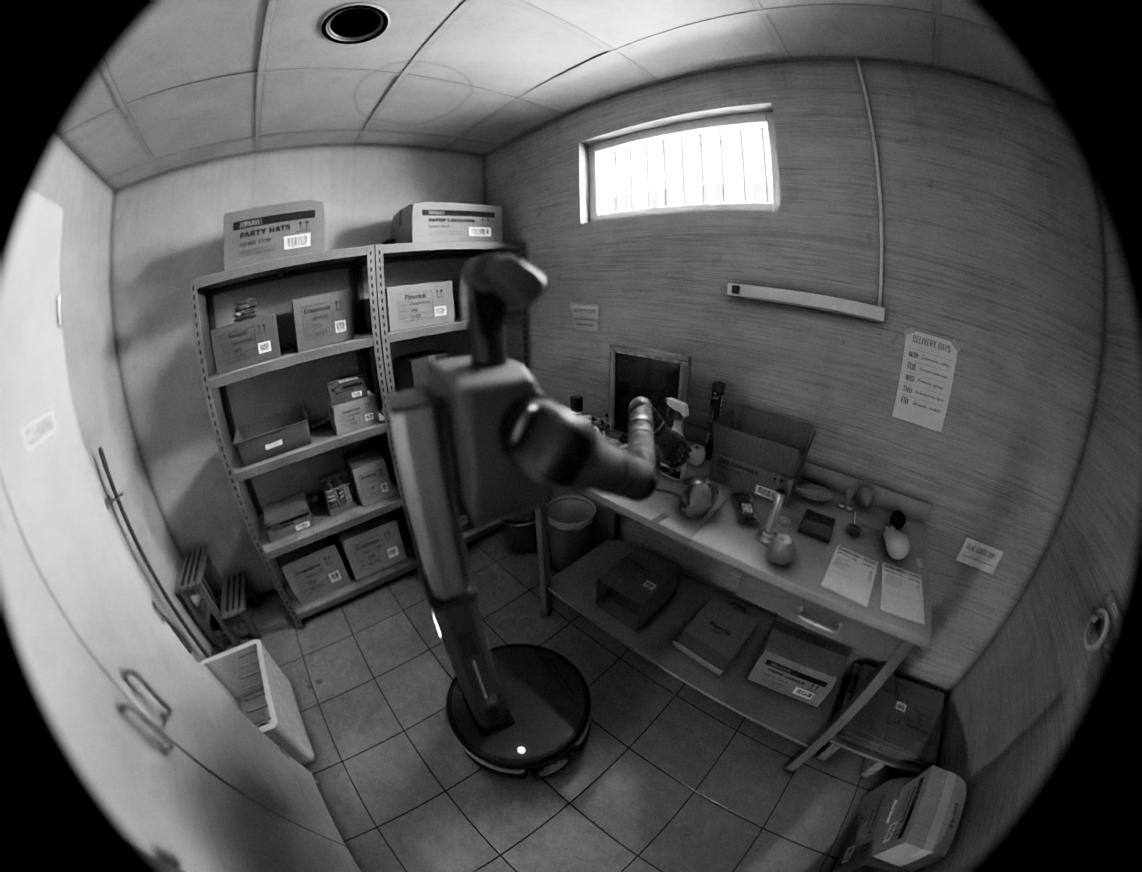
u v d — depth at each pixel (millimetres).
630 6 598
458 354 2374
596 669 1469
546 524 1577
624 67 992
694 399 1508
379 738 1047
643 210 1470
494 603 1862
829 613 706
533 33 767
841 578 718
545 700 1091
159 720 212
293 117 909
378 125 1285
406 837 669
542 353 2143
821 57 582
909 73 377
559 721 1010
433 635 1624
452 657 798
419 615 1740
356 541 1766
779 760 896
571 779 973
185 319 1074
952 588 746
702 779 910
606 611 1542
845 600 652
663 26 684
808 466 1176
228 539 1463
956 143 390
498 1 571
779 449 1007
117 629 221
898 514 830
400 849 616
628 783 942
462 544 750
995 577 585
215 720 412
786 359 1165
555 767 974
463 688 860
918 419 825
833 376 1044
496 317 658
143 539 829
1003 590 545
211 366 1254
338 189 1478
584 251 1704
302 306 1321
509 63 959
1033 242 292
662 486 1218
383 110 1148
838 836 480
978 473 656
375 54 706
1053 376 349
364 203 1619
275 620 1503
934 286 669
